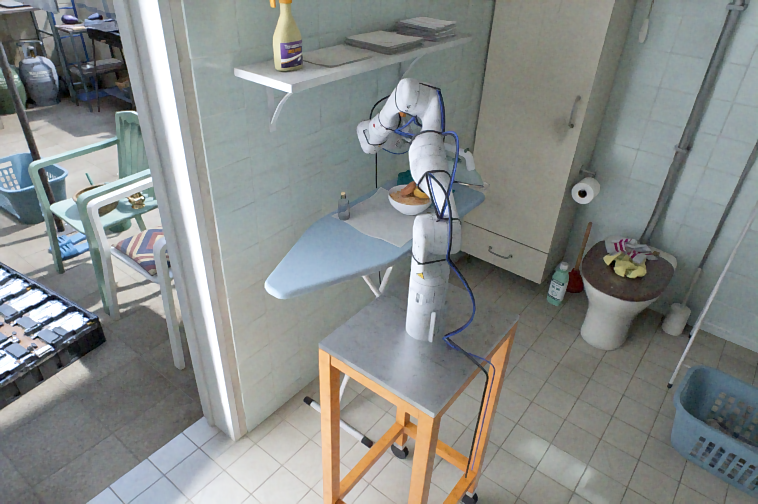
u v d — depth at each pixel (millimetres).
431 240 1152
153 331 2570
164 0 1201
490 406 1584
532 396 2330
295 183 1775
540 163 2564
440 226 1155
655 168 2564
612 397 2345
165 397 2238
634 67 2437
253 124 1535
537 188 2630
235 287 1731
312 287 1532
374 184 2159
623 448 2123
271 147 1625
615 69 2453
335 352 1269
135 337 2530
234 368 1894
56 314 2441
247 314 1829
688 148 2405
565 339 2650
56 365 2323
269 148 1620
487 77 2547
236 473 1957
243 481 1931
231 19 1348
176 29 1249
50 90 5075
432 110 1353
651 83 2421
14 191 3128
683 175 2500
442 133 1290
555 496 1935
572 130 2400
